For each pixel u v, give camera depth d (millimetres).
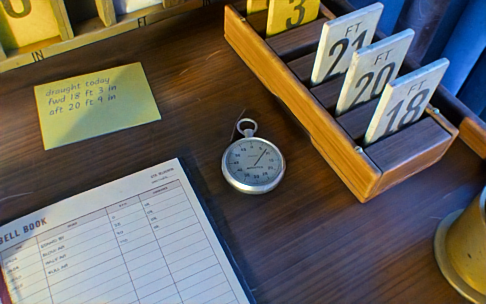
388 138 349
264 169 360
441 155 375
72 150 378
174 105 411
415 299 315
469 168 383
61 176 362
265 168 360
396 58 348
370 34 371
